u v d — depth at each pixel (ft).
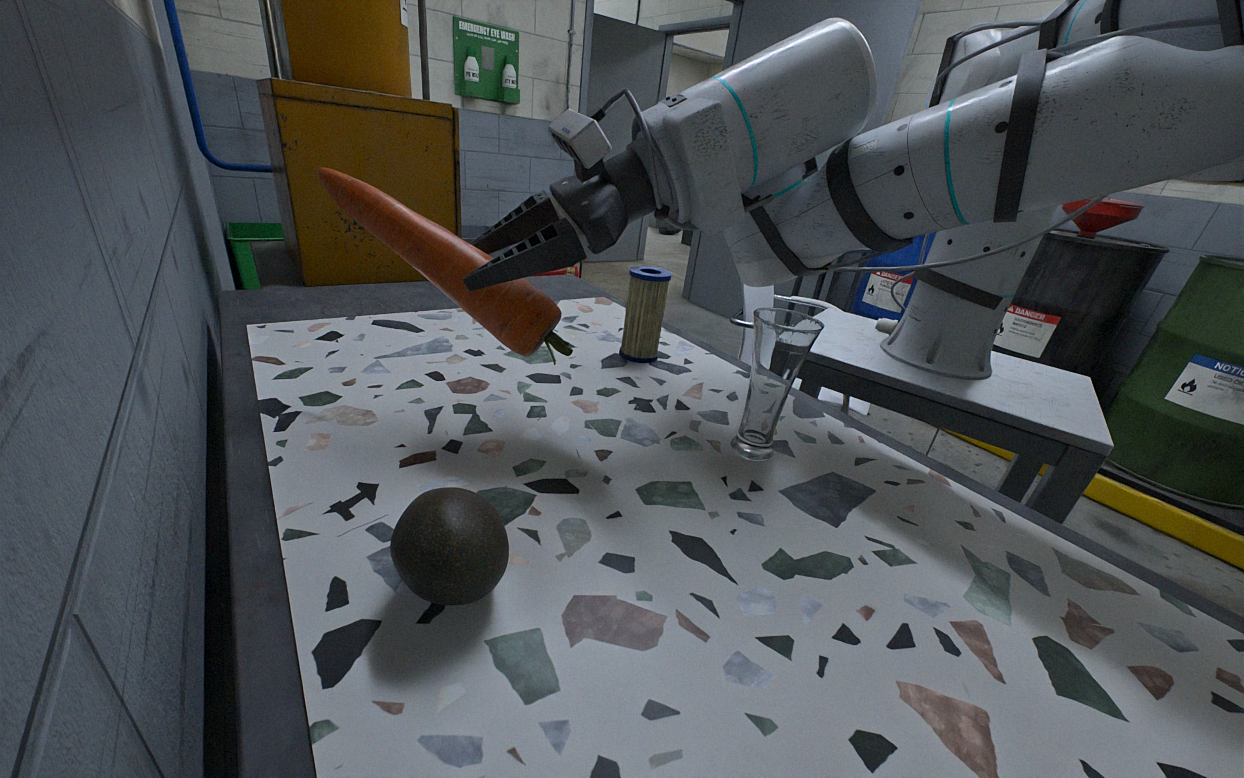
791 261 1.756
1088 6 1.455
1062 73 1.151
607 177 1.406
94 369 0.718
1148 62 1.064
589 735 0.802
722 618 1.034
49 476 0.518
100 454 0.671
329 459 1.350
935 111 1.360
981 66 1.911
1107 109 1.087
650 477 1.444
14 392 0.484
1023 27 1.792
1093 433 2.030
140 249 1.216
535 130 9.828
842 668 0.962
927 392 2.283
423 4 2.865
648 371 2.119
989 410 2.161
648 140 1.315
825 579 1.165
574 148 1.240
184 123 6.050
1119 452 7.149
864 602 1.116
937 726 0.881
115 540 0.659
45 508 0.496
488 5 8.500
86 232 0.819
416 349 2.049
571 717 0.823
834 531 1.322
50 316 0.606
